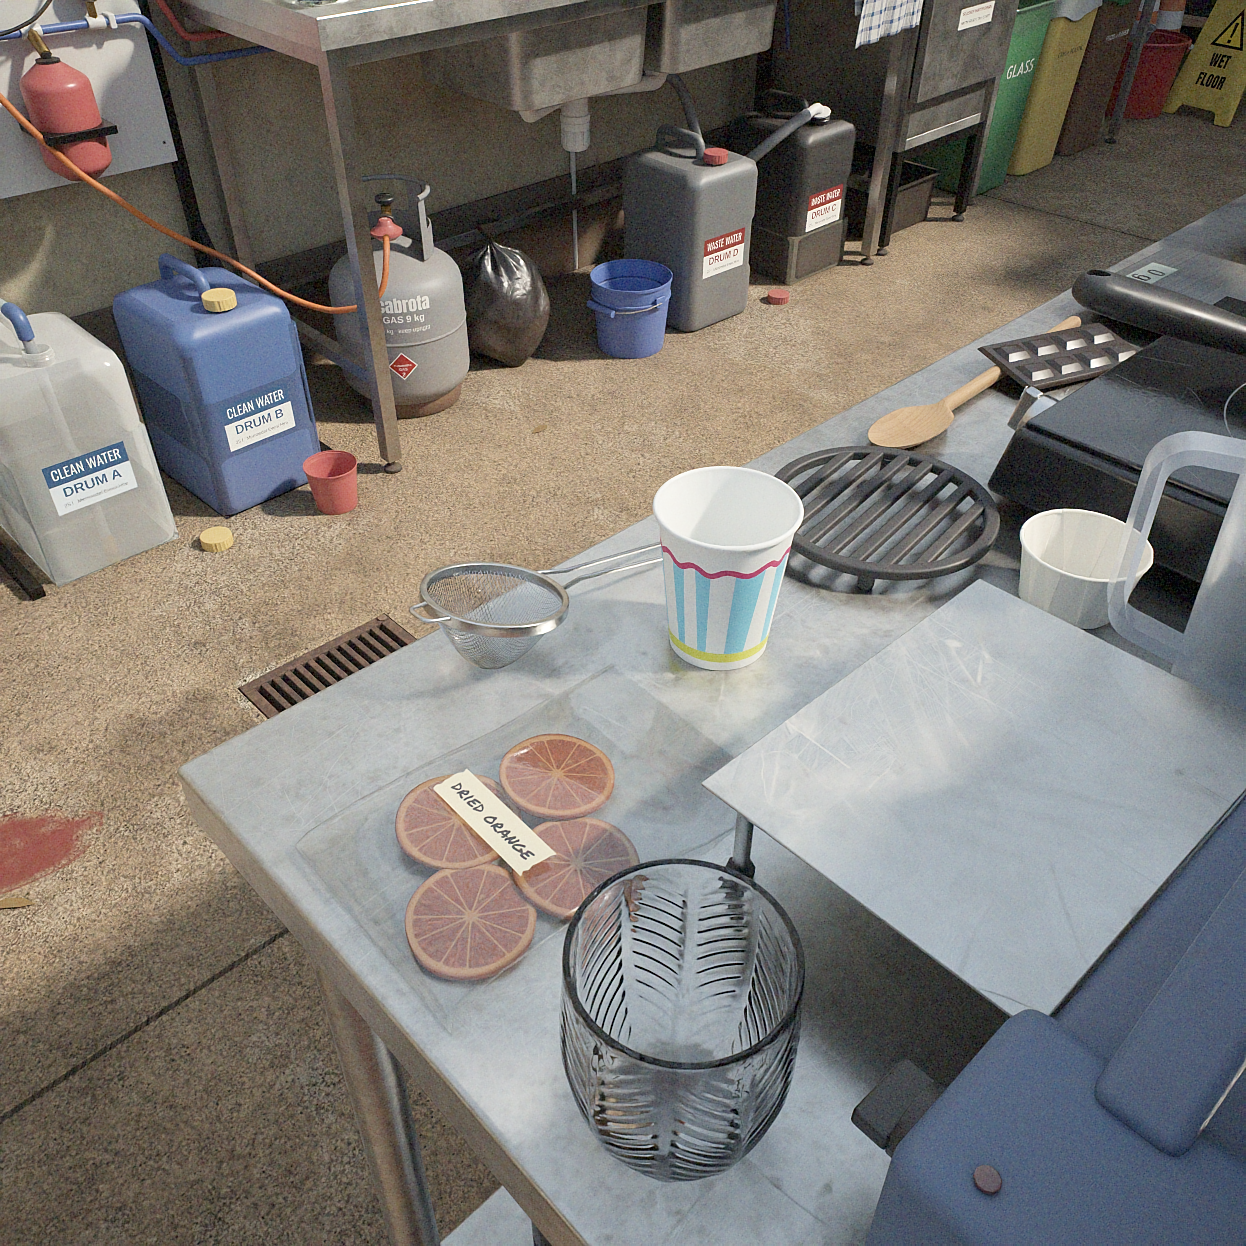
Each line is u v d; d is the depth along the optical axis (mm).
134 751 1835
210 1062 1419
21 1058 1427
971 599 585
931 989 478
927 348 2973
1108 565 686
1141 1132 333
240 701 1927
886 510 736
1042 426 717
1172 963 417
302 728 599
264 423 2311
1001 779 487
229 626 2083
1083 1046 357
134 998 1489
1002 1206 318
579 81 2424
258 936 1561
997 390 891
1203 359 787
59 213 2347
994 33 3266
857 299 3217
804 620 669
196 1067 1415
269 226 2669
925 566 680
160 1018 1467
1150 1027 342
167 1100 1382
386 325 2505
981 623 570
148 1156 1331
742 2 2638
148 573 2209
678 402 2749
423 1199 864
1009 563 713
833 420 855
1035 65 3709
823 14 3261
